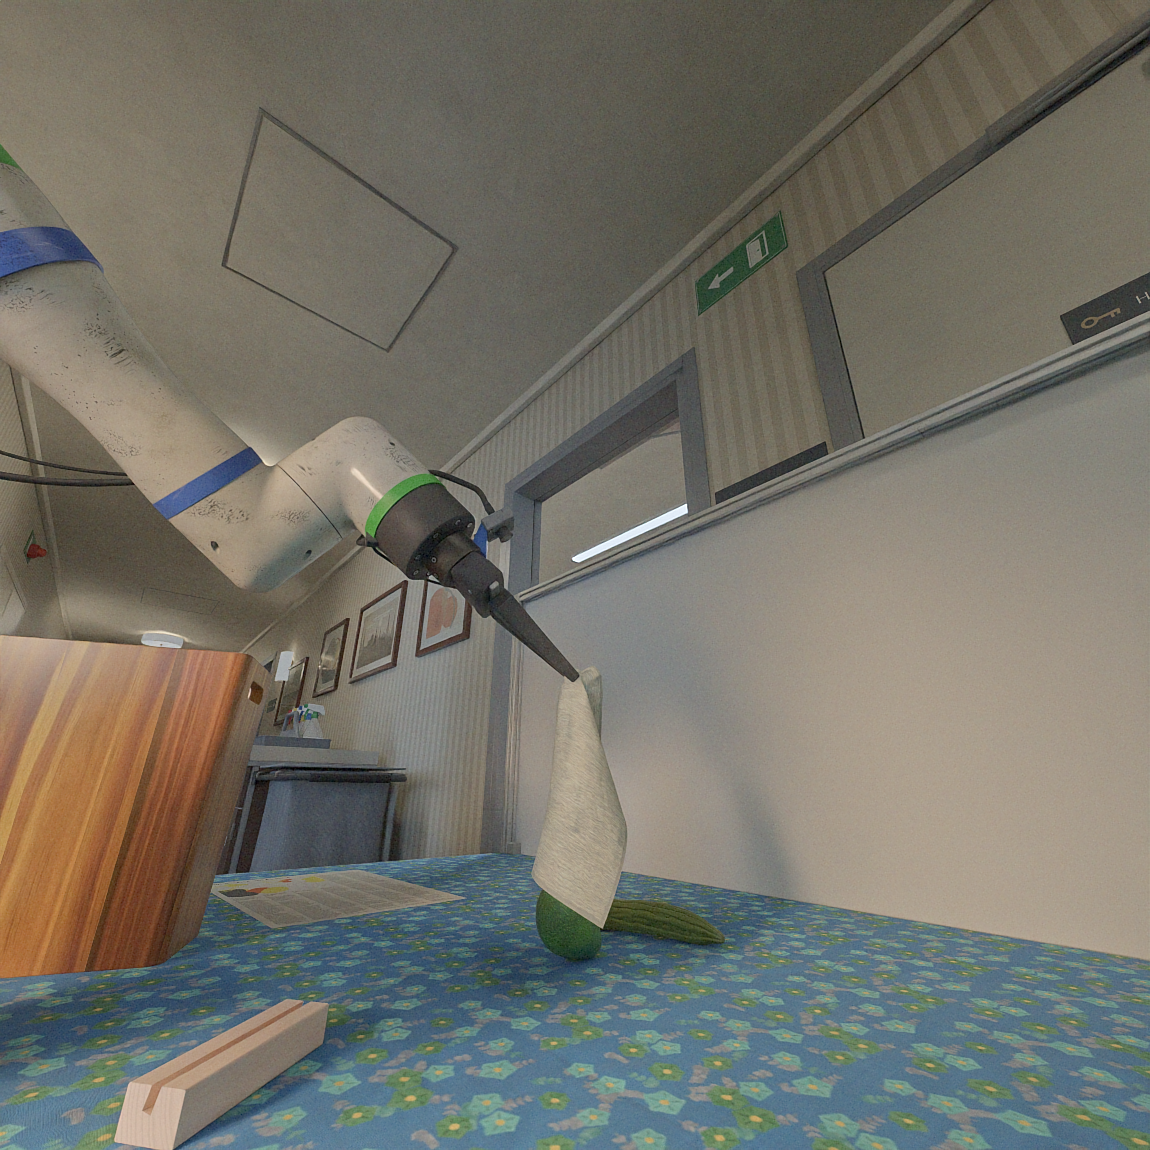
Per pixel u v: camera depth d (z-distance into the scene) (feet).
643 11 3.960
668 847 3.543
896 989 1.587
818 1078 1.093
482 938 2.072
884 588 2.905
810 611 3.198
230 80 4.374
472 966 1.749
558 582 5.142
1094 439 2.377
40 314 1.337
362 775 6.501
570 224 5.465
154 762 1.881
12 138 4.785
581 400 6.701
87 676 1.899
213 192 5.205
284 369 7.416
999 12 3.704
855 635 2.960
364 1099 1.002
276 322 6.663
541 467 7.003
